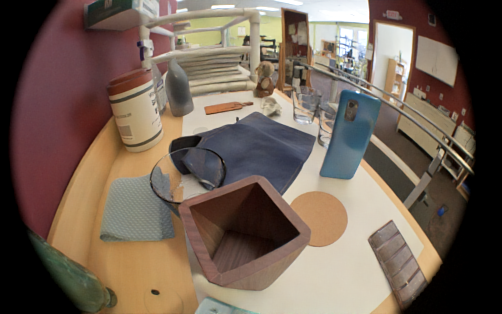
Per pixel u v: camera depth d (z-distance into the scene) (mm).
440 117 1109
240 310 105
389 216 182
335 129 226
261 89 585
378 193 230
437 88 1218
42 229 64
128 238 172
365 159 1596
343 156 245
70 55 148
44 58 80
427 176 587
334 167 262
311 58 2877
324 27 7994
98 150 257
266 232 183
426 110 1399
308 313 96
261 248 176
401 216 172
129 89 273
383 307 62
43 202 84
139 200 234
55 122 135
